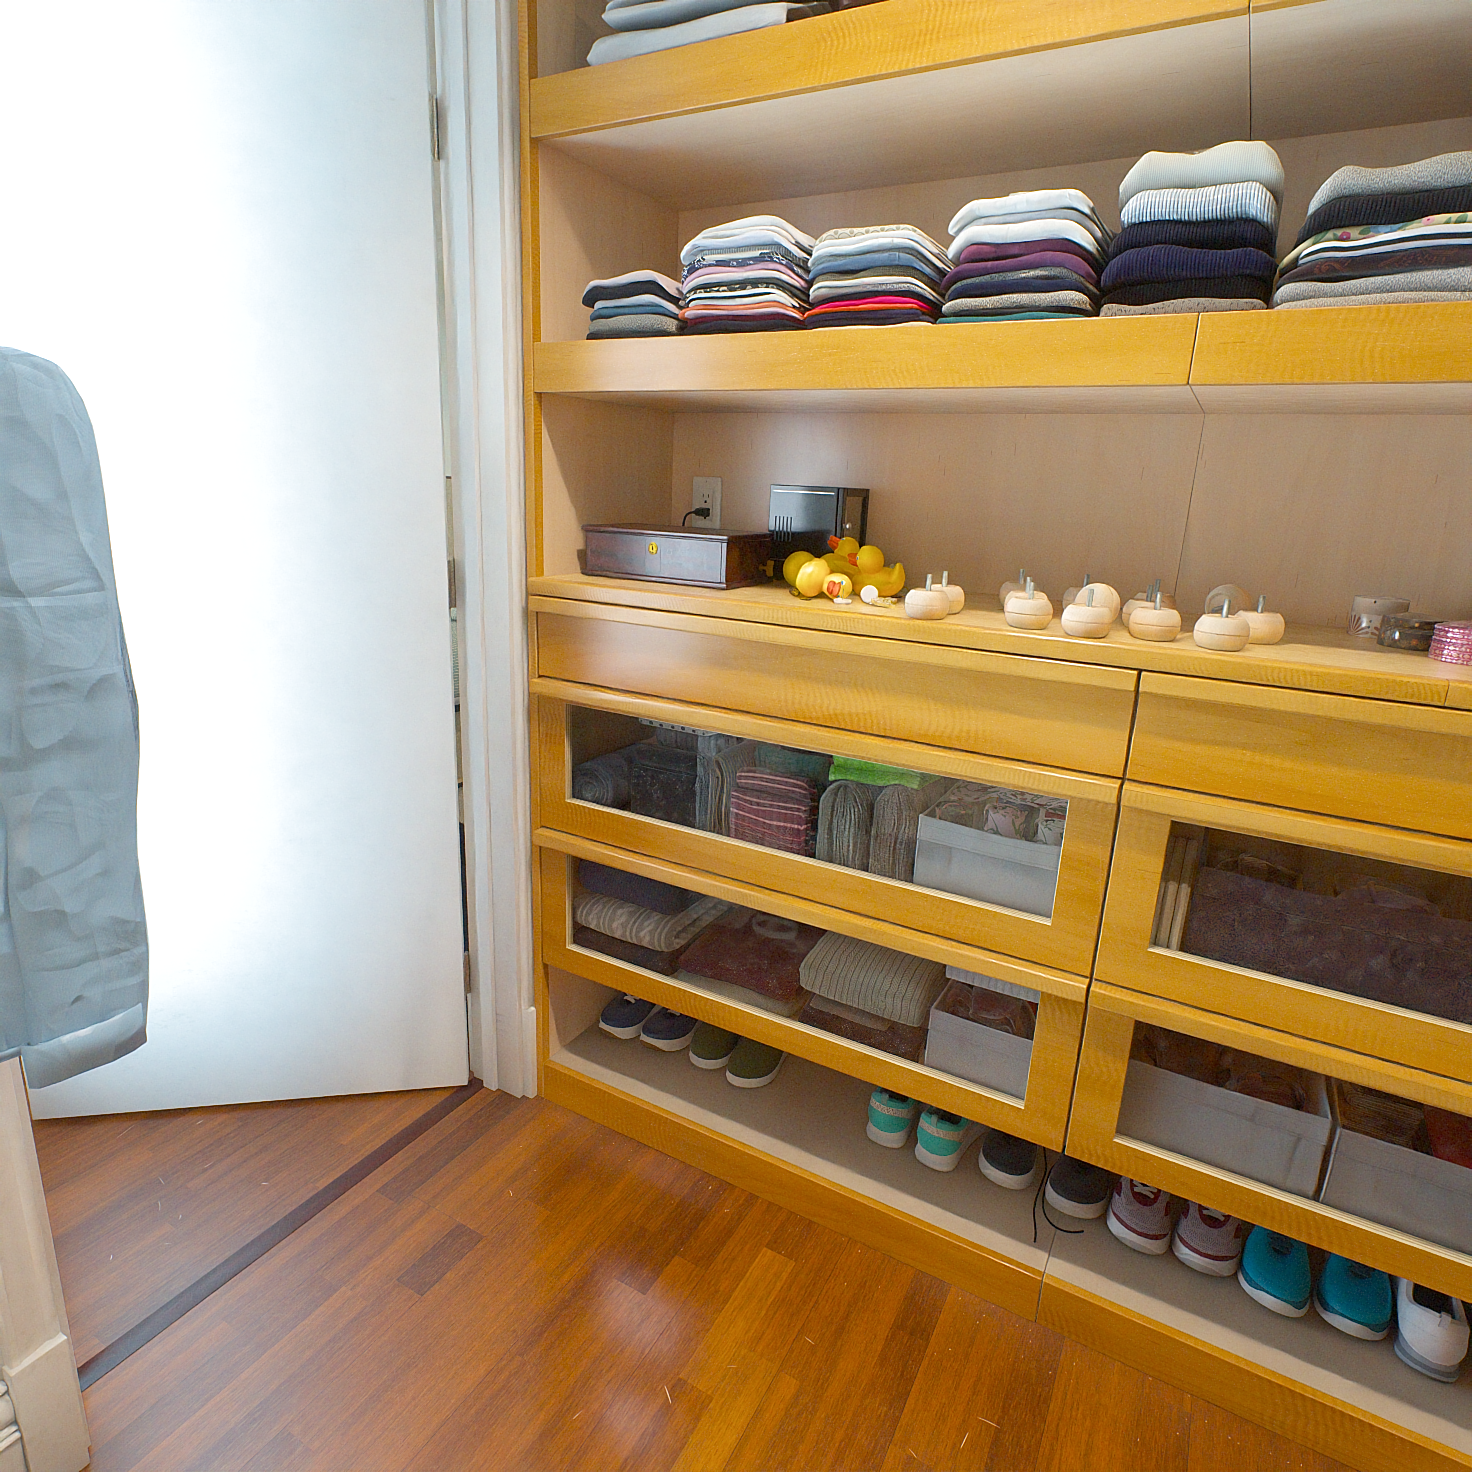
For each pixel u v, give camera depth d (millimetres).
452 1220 1582
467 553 1635
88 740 713
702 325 1399
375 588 1621
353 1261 1492
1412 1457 1196
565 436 1629
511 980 1833
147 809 1649
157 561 1545
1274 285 1366
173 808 1657
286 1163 1694
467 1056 1922
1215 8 987
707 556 1549
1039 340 1140
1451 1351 1253
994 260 1209
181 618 1576
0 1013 710
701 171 1570
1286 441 1398
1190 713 1144
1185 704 1144
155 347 1463
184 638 1585
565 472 1645
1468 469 1300
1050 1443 1252
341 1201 1612
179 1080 1796
